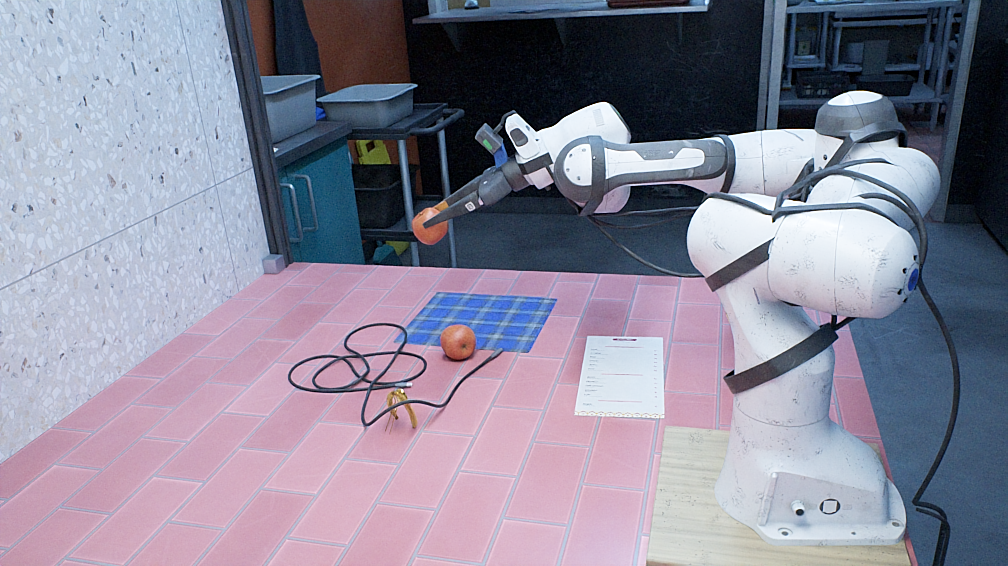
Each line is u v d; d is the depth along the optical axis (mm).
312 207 2325
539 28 4243
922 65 6317
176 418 1331
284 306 1738
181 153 1617
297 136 2393
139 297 1520
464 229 4497
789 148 1182
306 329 1622
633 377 1357
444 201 1443
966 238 3889
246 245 1855
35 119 1271
